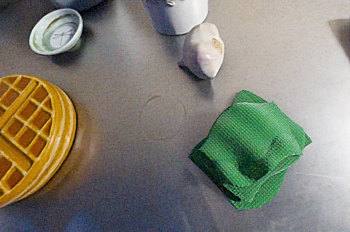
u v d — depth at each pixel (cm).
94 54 28.5
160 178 20.3
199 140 21.0
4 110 22.7
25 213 21.7
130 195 20.3
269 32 24.2
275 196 17.8
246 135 17.3
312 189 17.5
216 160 17.7
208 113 21.9
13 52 32.1
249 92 21.5
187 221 18.4
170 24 24.9
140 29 28.6
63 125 21.4
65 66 28.7
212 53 19.0
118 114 24.0
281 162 16.9
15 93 23.4
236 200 18.1
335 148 18.3
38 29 30.0
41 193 22.2
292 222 16.9
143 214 19.4
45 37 30.3
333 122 19.1
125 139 22.6
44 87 22.6
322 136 18.9
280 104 20.7
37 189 21.9
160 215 19.0
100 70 27.1
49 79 28.4
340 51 21.6
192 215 18.5
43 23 30.3
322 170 17.8
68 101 24.7
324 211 16.7
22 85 23.6
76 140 23.8
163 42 26.8
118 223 19.5
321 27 23.1
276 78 21.9
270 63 22.7
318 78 21.0
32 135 20.7
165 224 18.7
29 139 20.6
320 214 16.7
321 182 17.5
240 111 18.2
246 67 23.1
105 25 30.3
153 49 26.7
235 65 23.4
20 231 21.1
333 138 18.6
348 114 19.1
